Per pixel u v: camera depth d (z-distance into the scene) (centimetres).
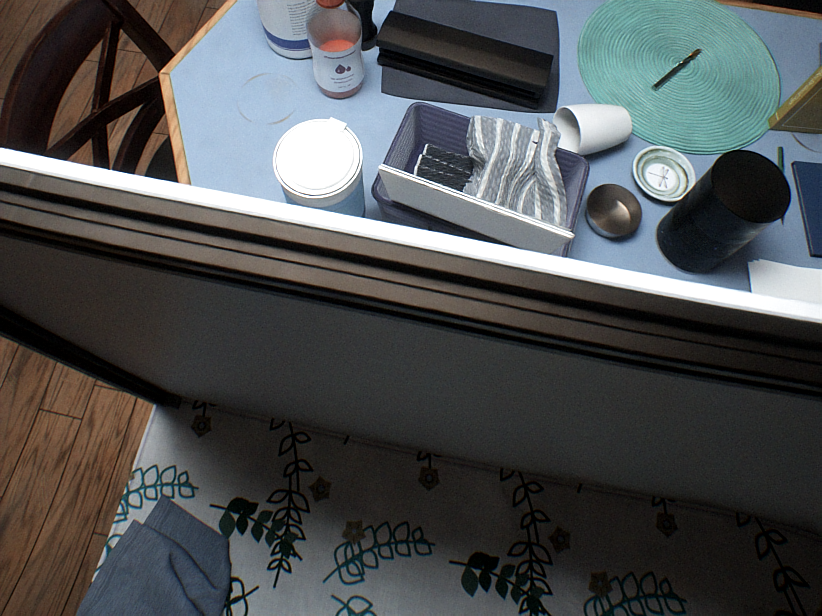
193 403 95.6
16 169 21.8
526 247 81.0
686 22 117.3
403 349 34.4
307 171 77.8
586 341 19.0
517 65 102.7
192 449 92.2
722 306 19.7
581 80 110.6
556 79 110.2
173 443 92.6
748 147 104.0
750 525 87.5
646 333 19.2
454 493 89.7
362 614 81.9
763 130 105.2
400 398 50.3
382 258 20.3
